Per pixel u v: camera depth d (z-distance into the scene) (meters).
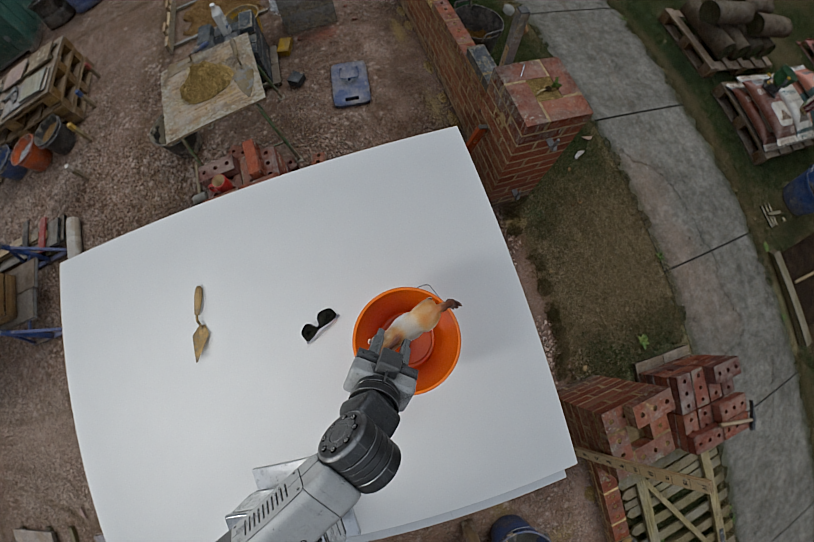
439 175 1.155
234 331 1.051
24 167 2.200
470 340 1.032
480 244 1.099
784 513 1.481
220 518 0.913
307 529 0.287
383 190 1.147
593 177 2.072
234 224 1.133
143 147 2.218
